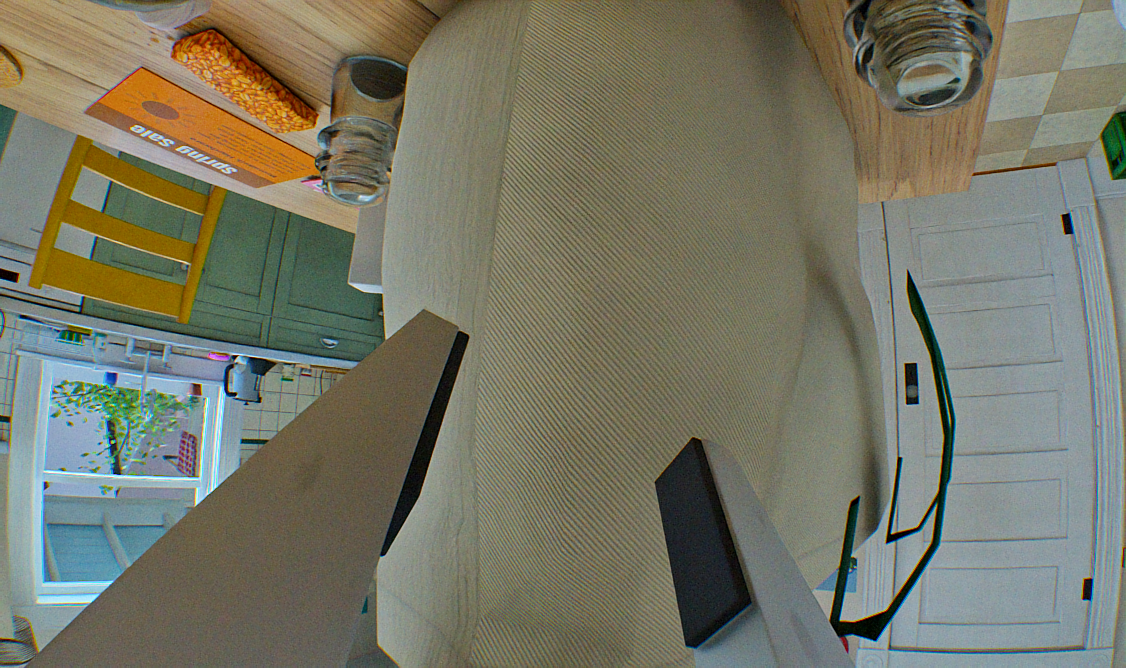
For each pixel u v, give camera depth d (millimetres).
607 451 136
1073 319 1755
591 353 142
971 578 1694
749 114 181
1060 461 1645
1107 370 1621
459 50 227
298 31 289
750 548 66
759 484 172
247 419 2444
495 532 142
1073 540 1527
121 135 411
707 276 153
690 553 70
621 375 141
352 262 413
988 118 1663
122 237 839
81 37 265
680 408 143
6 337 1467
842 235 382
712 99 171
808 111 283
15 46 258
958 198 2118
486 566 142
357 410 51
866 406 325
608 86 166
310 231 2362
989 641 1566
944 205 2144
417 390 59
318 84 348
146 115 375
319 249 2398
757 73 193
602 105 163
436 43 247
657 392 141
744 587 59
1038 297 1860
